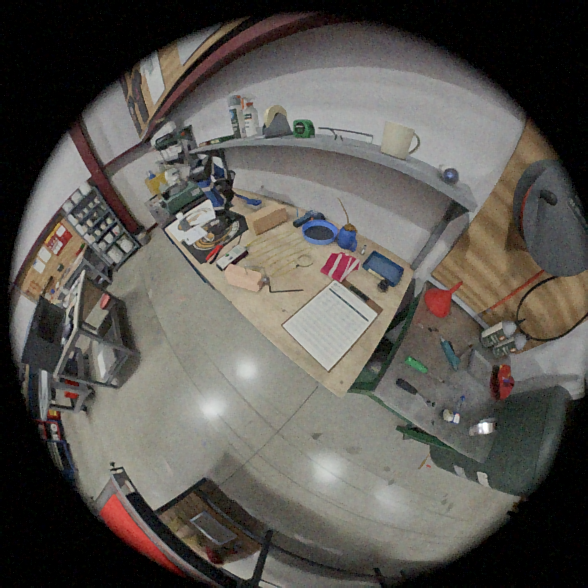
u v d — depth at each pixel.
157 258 2.058
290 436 1.072
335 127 0.423
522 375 0.407
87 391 0.828
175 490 0.665
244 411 1.159
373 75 0.165
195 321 1.537
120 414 0.943
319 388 1.260
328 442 1.043
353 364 0.500
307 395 1.234
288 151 0.640
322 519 0.659
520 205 0.150
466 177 0.275
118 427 0.854
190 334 1.469
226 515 0.528
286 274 0.668
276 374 1.315
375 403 1.179
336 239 0.770
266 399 1.215
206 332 1.483
